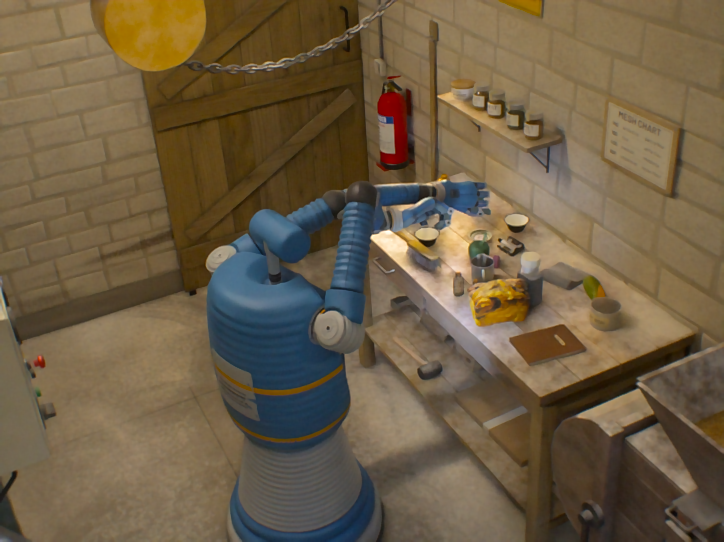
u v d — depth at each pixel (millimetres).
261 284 2827
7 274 4542
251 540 3237
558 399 2894
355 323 2738
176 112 4476
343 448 3225
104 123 4412
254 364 2805
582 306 3175
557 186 3513
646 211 3072
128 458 3908
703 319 2964
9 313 2306
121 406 4211
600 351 2953
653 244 3090
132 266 4829
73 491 3764
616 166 3115
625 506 2519
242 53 4510
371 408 4065
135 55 1203
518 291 3059
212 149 4672
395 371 4277
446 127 4194
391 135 4421
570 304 3190
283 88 4675
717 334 2924
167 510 3632
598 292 3155
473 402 3645
